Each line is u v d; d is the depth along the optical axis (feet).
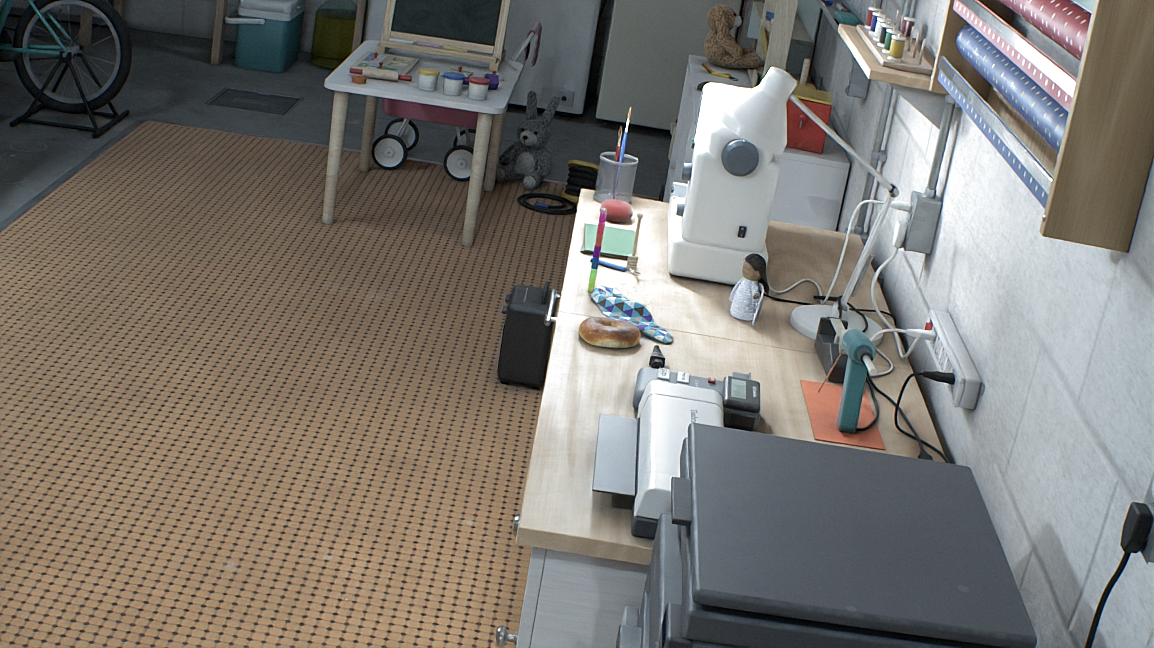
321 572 10.281
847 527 5.285
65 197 16.521
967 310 8.104
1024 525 6.504
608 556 6.333
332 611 9.861
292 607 9.824
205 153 18.803
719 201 9.297
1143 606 5.002
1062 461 6.142
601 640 6.526
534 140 19.385
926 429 7.913
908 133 10.409
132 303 14.044
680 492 5.373
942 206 9.064
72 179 17.133
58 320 13.417
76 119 19.503
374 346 13.998
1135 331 5.529
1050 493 6.226
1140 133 5.546
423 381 13.451
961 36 7.894
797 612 4.748
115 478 10.977
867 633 4.781
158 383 12.564
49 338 13.032
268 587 9.995
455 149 19.106
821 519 5.313
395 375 13.476
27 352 12.697
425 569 10.542
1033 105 6.340
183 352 13.215
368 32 22.784
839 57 14.144
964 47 7.780
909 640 4.776
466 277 16.057
